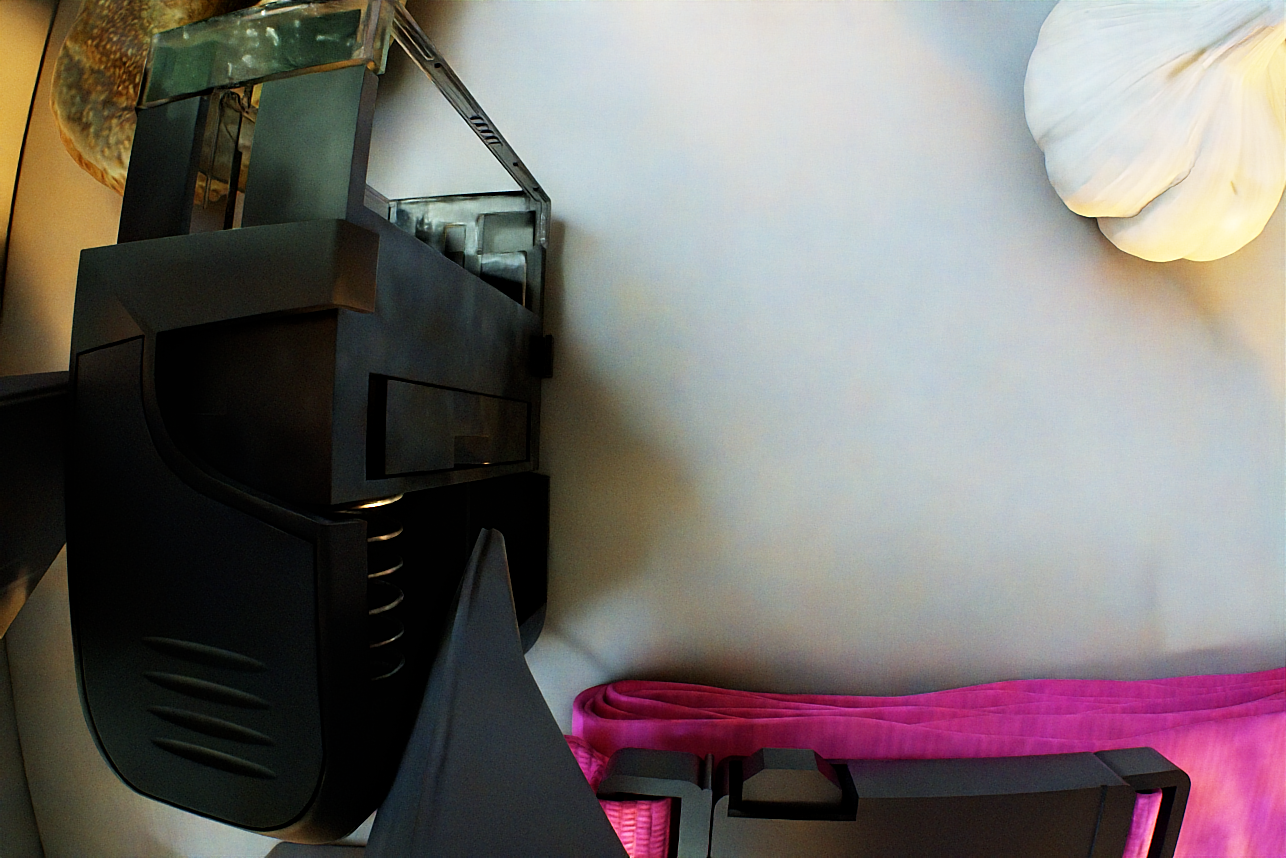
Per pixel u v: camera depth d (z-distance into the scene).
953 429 0.126
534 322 0.128
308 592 0.057
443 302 0.085
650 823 0.094
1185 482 0.119
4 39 0.150
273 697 0.057
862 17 0.132
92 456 0.061
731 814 0.091
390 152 0.144
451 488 0.131
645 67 0.137
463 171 0.141
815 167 0.132
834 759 0.101
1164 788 0.087
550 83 0.140
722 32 0.136
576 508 0.135
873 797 0.088
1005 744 0.102
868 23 0.132
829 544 0.129
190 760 0.058
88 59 0.123
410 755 0.053
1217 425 0.119
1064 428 0.123
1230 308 0.119
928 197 0.129
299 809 0.056
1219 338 0.119
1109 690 0.116
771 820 0.090
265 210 0.062
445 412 0.086
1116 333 0.123
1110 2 0.093
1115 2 0.092
